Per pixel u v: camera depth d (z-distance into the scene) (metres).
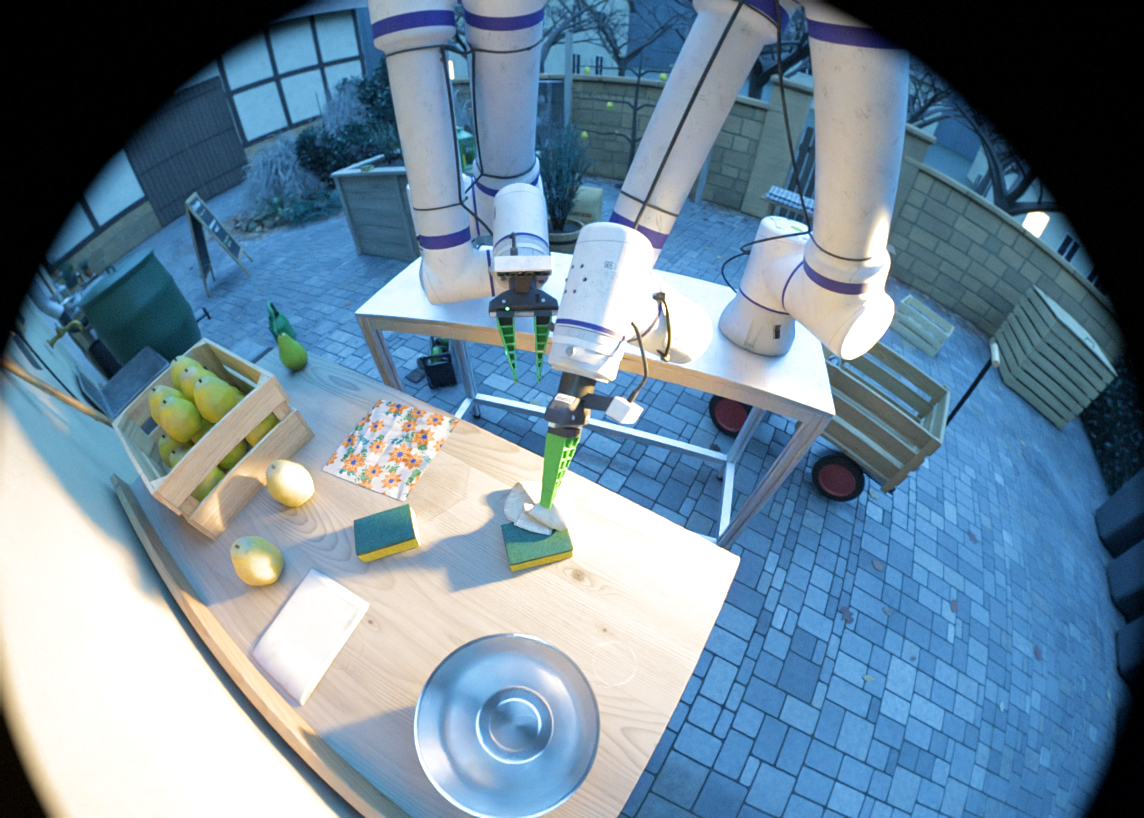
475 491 0.662
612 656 0.535
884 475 1.329
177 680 0.347
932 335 2.412
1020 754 1.036
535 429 1.817
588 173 4.124
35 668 0.148
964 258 2.514
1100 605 1.354
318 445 0.714
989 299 2.611
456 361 1.986
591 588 0.583
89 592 0.300
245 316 2.490
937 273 2.839
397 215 2.386
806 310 0.639
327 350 2.161
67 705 0.161
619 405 0.458
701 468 1.727
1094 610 1.341
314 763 0.399
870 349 1.397
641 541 0.622
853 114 0.268
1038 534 1.611
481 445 0.712
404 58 0.321
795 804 1.072
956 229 2.361
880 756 1.126
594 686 0.515
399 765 0.456
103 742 0.173
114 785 0.152
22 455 0.297
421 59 0.328
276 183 3.668
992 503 1.709
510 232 0.554
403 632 0.544
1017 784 0.972
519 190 0.553
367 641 0.535
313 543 0.609
